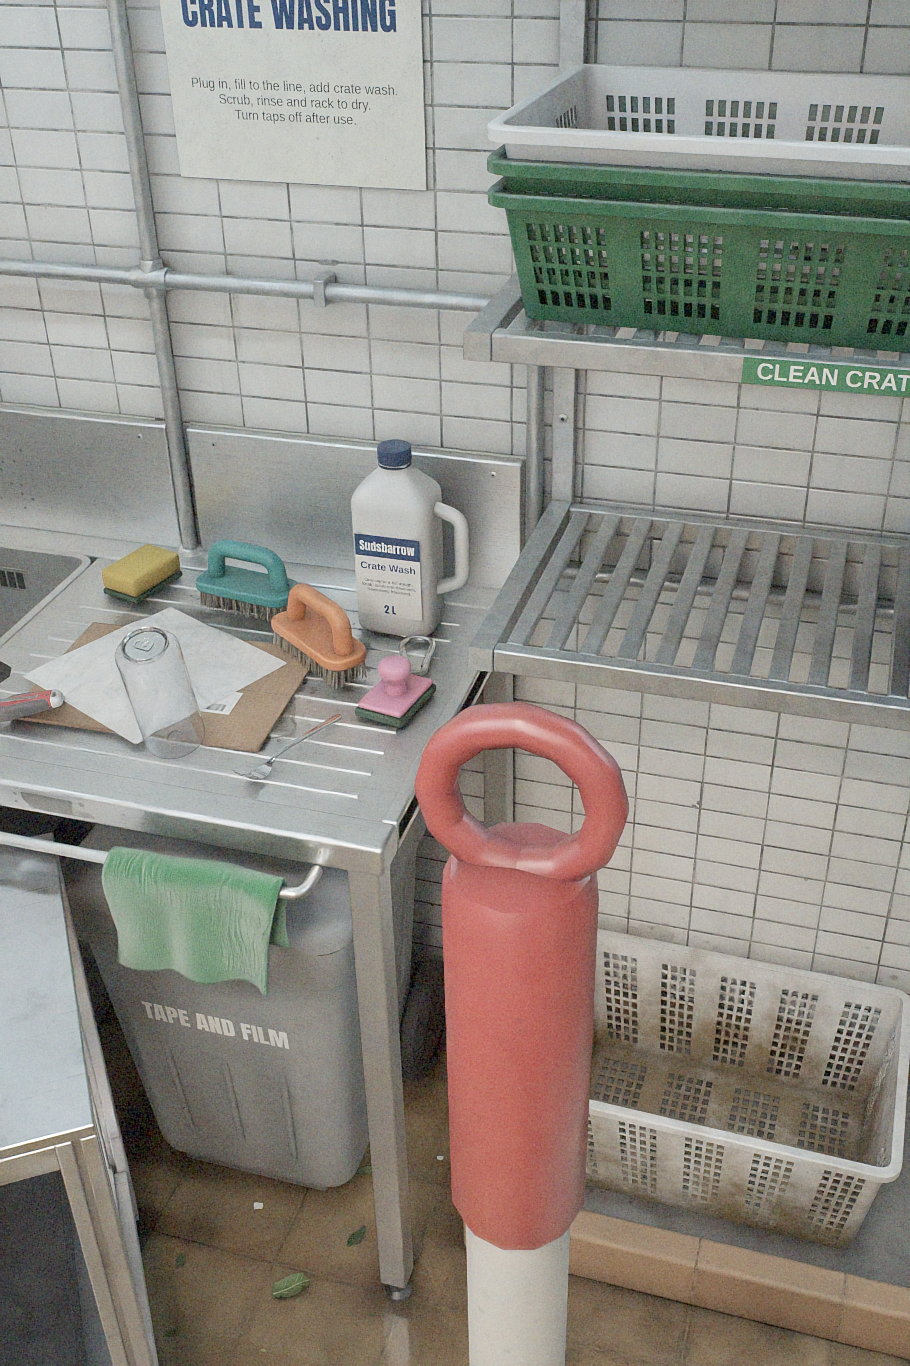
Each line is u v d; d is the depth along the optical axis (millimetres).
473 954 256
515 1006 259
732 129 1569
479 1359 333
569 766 239
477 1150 285
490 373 1872
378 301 1821
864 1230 2040
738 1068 2281
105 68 1803
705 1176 2120
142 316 1979
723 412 1807
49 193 1920
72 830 2500
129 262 1940
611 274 1372
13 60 1833
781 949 2253
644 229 1332
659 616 1994
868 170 1241
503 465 1914
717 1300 1973
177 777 1661
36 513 2194
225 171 1824
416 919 2457
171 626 1942
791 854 2148
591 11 1601
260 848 1588
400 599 1881
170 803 1612
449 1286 2032
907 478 1783
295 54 1718
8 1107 1387
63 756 1701
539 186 1343
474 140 1716
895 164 1216
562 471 1899
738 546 1801
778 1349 1942
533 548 1805
